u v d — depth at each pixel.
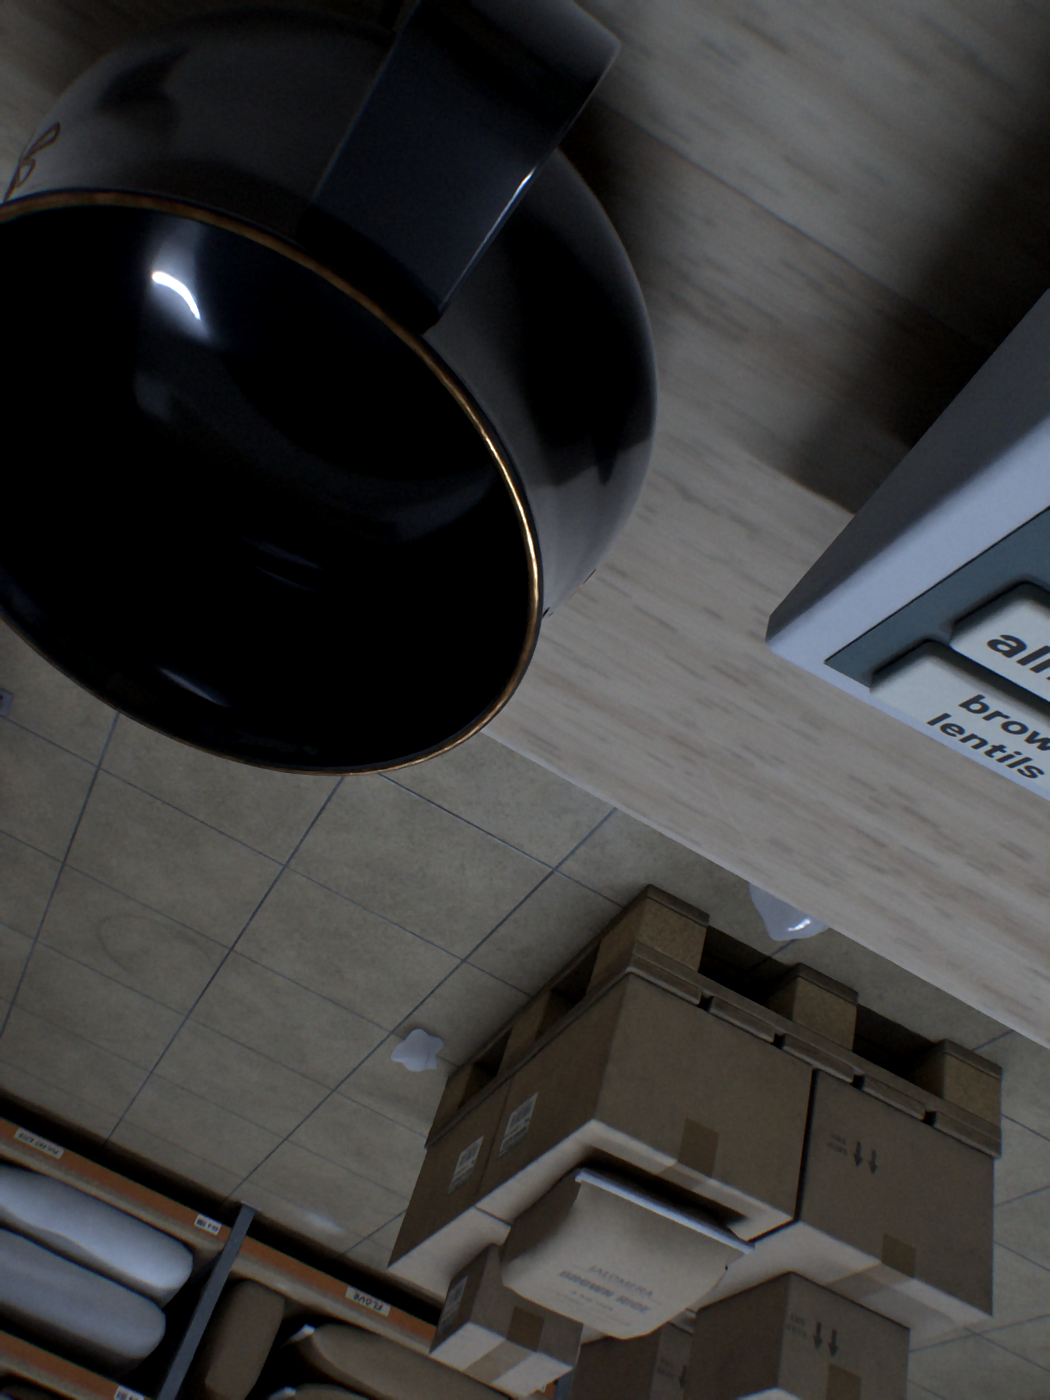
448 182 0.124
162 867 2.107
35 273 0.190
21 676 1.844
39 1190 2.977
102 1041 2.673
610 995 1.696
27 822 2.130
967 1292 1.591
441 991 2.130
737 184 0.177
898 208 0.173
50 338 0.199
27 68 0.195
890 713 0.196
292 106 0.144
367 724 0.189
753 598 0.227
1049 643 0.158
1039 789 0.198
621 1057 1.587
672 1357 1.867
